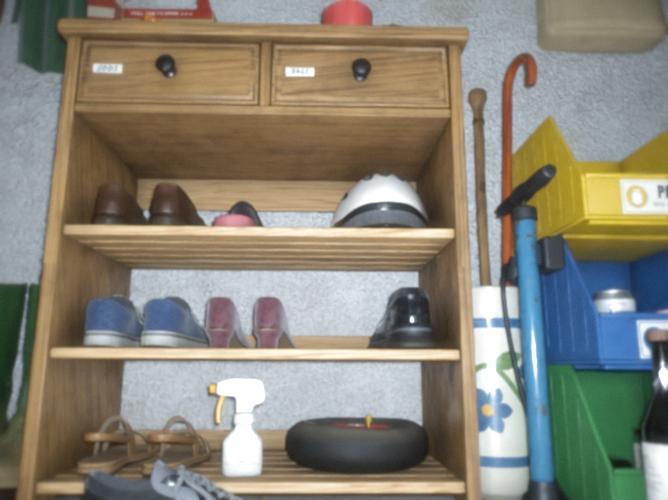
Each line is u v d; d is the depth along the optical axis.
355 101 0.997
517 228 0.946
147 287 1.308
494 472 1.060
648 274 1.242
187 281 1.314
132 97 0.987
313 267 1.249
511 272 0.983
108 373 1.152
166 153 1.169
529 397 0.887
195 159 1.202
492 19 1.479
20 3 1.391
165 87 0.989
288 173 1.287
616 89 1.448
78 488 0.857
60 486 0.857
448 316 1.000
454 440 0.948
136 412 1.250
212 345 0.956
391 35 1.000
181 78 0.994
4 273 1.305
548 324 1.110
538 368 0.888
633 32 1.354
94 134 1.069
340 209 1.080
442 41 1.011
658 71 1.461
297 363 1.280
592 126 1.424
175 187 0.990
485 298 1.122
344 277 1.326
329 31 0.997
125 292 1.250
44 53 1.365
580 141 1.414
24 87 1.404
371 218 1.009
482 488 1.067
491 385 1.090
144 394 1.258
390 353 0.912
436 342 0.954
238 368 1.275
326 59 1.009
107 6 1.397
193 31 0.990
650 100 1.444
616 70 1.458
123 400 1.255
